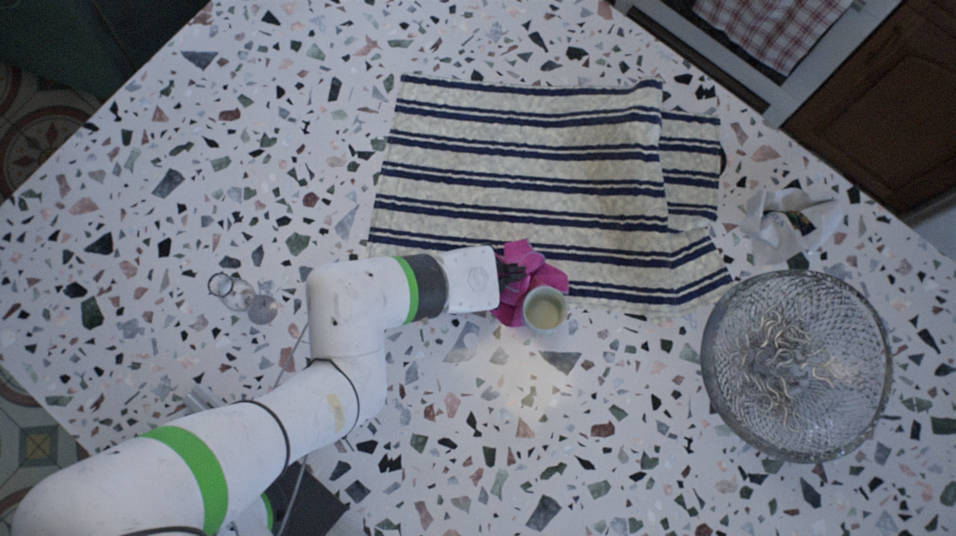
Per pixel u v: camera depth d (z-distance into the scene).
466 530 1.237
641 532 1.235
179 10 1.892
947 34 1.426
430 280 1.036
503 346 1.305
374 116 1.403
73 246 1.348
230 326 1.314
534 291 1.232
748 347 1.173
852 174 1.984
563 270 1.331
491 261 1.132
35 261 1.342
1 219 1.360
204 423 0.732
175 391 1.289
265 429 0.785
